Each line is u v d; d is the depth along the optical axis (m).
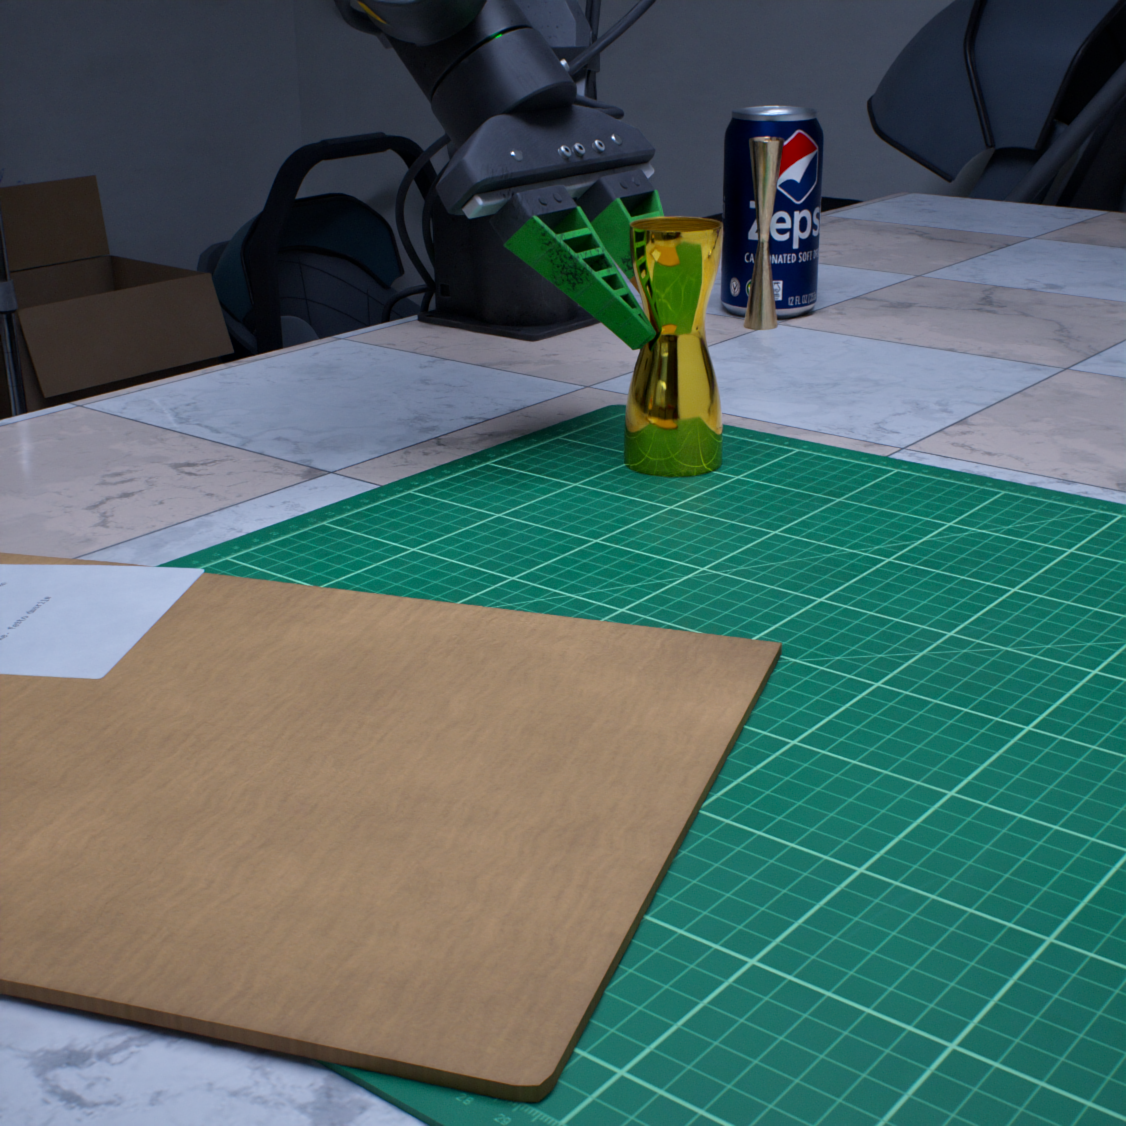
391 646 0.539
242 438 0.786
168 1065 0.351
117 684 0.514
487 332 0.984
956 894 0.405
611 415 0.809
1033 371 0.890
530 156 0.694
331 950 0.378
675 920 0.396
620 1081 0.341
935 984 0.371
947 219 1.355
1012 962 0.379
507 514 0.673
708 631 0.559
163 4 3.002
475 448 0.767
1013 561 0.618
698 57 2.698
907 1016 0.360
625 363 0.915
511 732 0.480
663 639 0.542
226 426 0.805
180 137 3.094
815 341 0.959
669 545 0.637
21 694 0.508
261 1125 0.333
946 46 1.867
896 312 1.029
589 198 0.737
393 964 0.373
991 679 0.521
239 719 0.490
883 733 0.487
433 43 0.708
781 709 0.502
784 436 0.772
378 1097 0.340
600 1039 0.354
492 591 0.595
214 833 0.428
